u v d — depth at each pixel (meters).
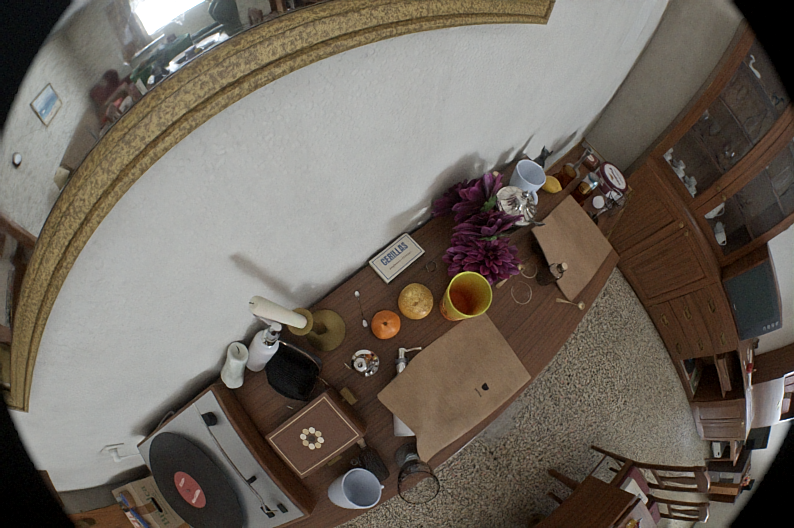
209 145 0.144
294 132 0.195
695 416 0.989
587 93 0.656
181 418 0.357
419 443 0.413
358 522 0.946
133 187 0.112
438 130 0.341
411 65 0.208
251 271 0.307
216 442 0.327
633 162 1.258
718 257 0.734
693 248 0.842
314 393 0.479
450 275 0.541
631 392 1.221
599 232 0.639
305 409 0.403
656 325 1.371
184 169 0.141
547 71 0.369
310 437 0.385
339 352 0.512
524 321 0.548
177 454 0.309
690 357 1.039
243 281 0.309
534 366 0.513
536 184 0.618
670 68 0.603
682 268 0.965
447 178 0.507
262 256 0.301
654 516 0.455
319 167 0.253
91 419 0.156
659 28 0.468
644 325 1.394
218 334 0.357
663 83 0.719
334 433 0.392
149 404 0.313
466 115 0.351
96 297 0.123
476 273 0.449
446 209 0.546
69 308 0.092
